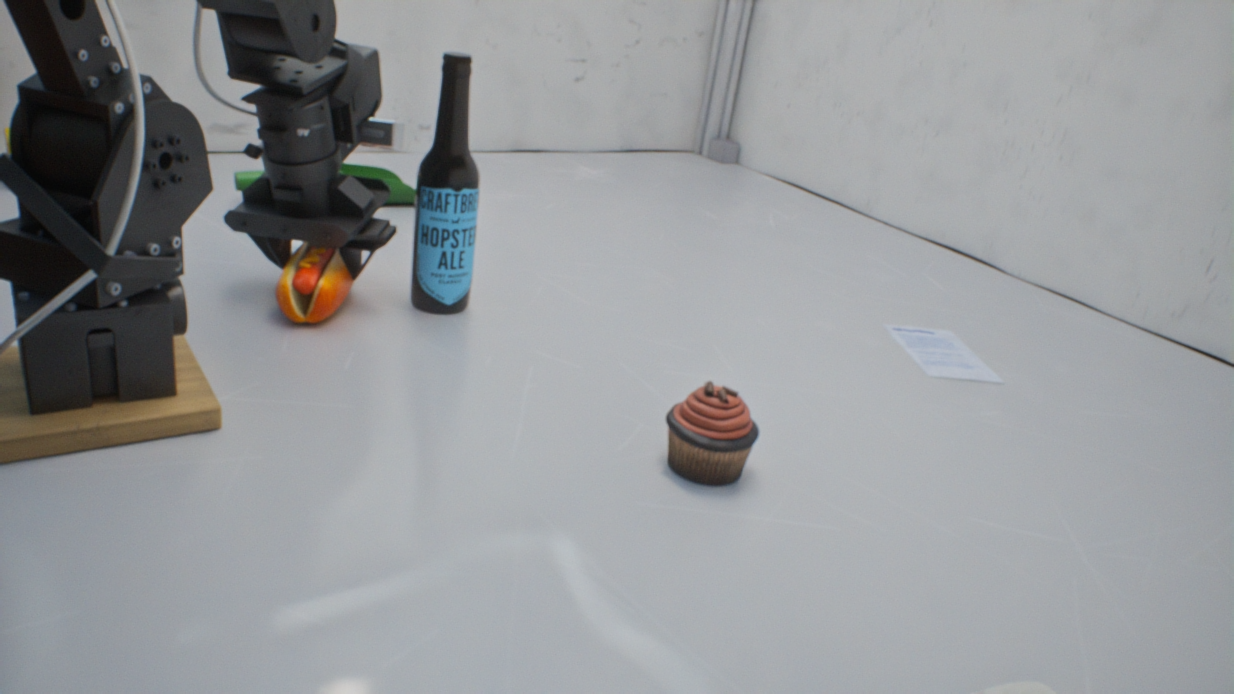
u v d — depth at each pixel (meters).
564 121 1.501
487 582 0.503
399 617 0.468
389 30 1.283
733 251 1.141
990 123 1.243
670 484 0.623
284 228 0.752
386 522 0.539
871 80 1.392
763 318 0.941
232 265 0.865
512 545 0.536
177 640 0.431
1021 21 1.188
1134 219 1.093
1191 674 0.516
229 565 0.485
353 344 0.748
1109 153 1.111
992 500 0.666
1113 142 1.105
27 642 0.416
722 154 1.610
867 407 0.781
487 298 0.881
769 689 0.459
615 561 0.537
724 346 0.858
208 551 0.492
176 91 1.161
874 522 0.616
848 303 1.023
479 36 1.363
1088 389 0.892
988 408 0.816
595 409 0.706
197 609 0.452
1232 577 0.616
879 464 0.691
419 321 0.809
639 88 1.564
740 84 1.620
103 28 0.523
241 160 1.197
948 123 1.286
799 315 0.964
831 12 1.439
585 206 1.232
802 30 1.483
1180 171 1.042
